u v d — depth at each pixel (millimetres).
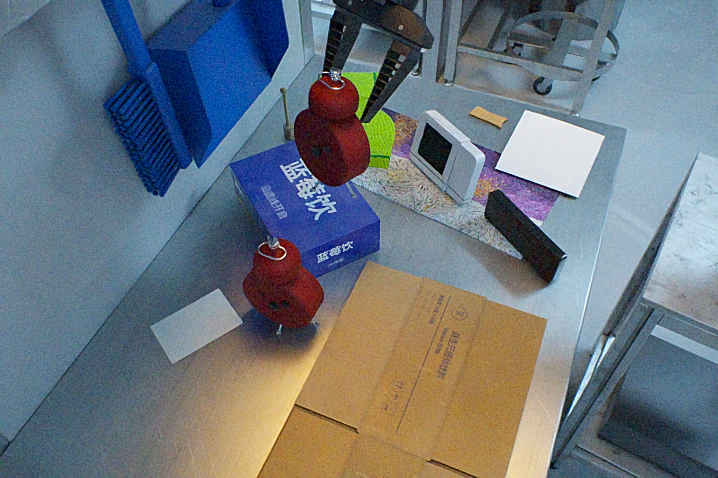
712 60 2633
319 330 910
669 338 1797
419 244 1008
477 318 910
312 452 790
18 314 760
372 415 819
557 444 1465
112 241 889
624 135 1164
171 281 970
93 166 807
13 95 659
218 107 931
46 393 853
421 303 928
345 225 937
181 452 800
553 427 812
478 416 816
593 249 996
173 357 886
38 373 825
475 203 1059
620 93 2503
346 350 881
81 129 767
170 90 815
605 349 1611
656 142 2318
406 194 1075
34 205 732
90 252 852
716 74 2572
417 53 746
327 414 821
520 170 1095
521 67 2621
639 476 1407
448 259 988
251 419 826
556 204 1058
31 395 825
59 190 763
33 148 706
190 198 1051
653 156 2272
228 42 925
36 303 783
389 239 1016
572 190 1066
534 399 837
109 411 836
